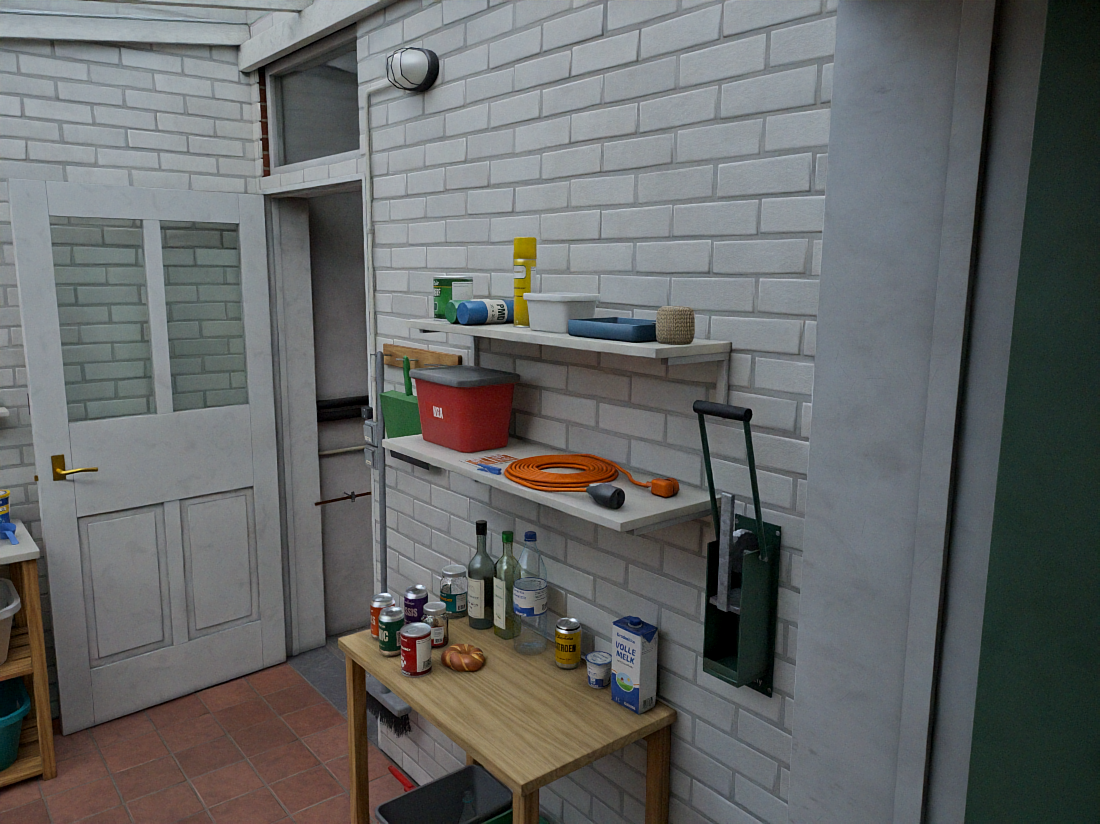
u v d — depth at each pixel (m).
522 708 1.912
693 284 1.751
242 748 3.185
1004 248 0.733
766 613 1.658
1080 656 0.677
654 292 1.838
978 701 0.742
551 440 2.179
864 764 0.894
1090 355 0.649
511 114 2.168
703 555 1.809
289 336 3.714
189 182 3.430
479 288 2.361
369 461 2.916
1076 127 0.640
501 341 2.305
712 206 1.692
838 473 0.882
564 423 2.133
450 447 2.148
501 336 1.921
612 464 1.913
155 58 3.289
